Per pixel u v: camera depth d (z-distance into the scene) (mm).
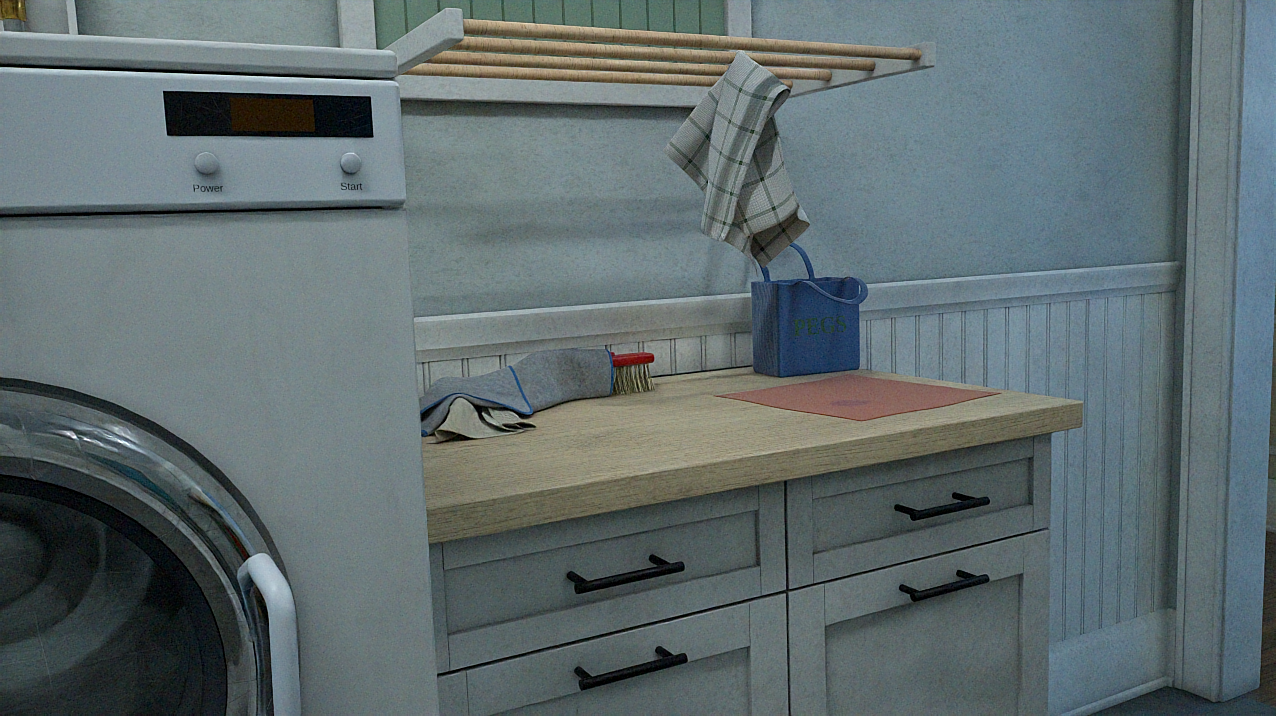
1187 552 2496
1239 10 2271
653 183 1782
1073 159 2274
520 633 1096
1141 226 2403
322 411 820
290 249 797
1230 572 2433
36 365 723
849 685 1334
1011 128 2176
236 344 785
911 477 1342
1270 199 2375
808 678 1290
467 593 1071
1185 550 2497
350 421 831
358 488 839
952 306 2131
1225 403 2377
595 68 1421
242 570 757
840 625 1318
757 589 1240
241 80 766
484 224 1644
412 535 864
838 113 1957
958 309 2141
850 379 1700
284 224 793
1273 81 2339
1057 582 2370
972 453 1391
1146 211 2407
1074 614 2408
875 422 1329
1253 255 2363
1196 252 2407
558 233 1706
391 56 818
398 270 838
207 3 1425
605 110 1726
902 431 1273
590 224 1732
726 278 1870
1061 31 2220
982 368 2193
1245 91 2294
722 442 1240
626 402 1559
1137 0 2326
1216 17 2315
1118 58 2314
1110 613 2471
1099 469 2404
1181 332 2476
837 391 1583
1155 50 2371
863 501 1317
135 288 748
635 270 1780
